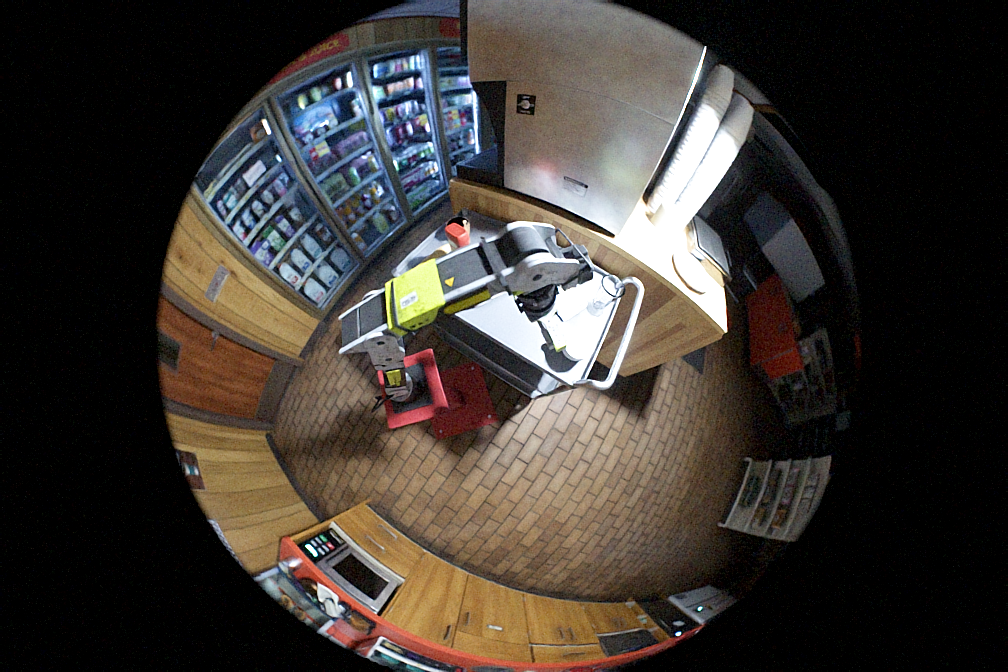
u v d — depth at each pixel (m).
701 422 1.275
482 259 0.219
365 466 1.109
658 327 0.753
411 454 1.185
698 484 1.050
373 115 0.630
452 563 0.851
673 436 1.248
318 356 1.383
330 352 1.405
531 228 0.220
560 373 0.574
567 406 1.348
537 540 0.979
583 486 1.141
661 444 1.230
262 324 0.803
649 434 1.266
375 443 1.186
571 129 0.345
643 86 0.133
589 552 0.913
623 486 1.125
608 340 1.083
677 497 1.033
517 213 0.707
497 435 1.268
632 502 1.067
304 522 0.600
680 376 1.434
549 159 0.467
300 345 1.263
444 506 1.062
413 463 1.163
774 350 1.002
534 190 0.604
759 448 1.053
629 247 0.586
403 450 1.190
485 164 0.650
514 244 0.210
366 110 0.571
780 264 0.969
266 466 0.687
